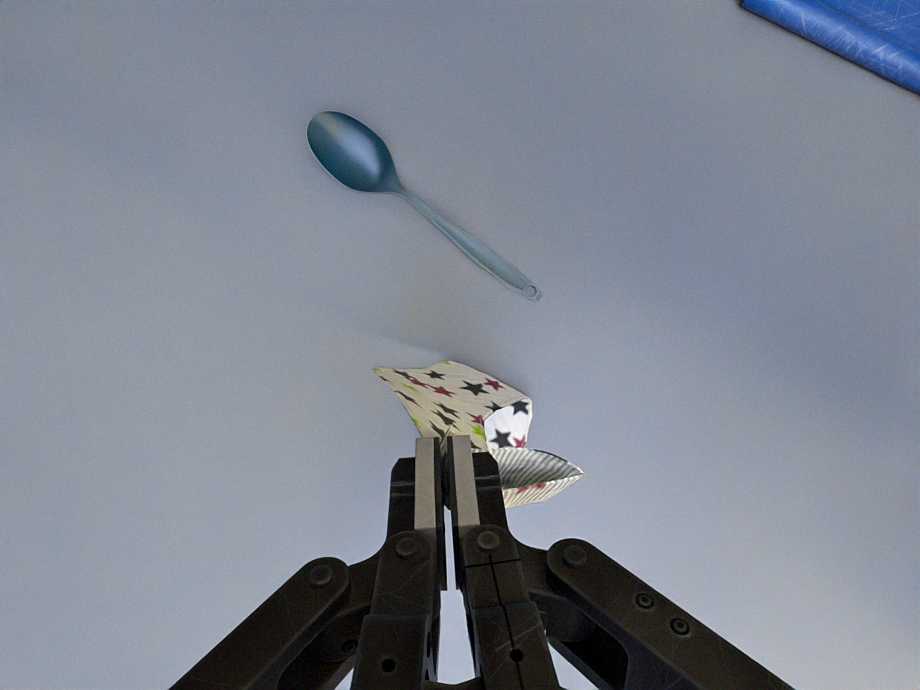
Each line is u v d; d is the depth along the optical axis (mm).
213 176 403
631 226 408
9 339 394
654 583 396
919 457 405
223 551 391
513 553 131
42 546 388
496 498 153
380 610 120
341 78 409
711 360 405
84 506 390
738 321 407
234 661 111
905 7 408
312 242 403
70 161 401
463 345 401
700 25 417
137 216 401
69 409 393
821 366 407
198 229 401
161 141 404
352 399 398
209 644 387
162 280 399
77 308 397
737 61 416
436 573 135
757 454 402
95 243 399
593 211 408
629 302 406
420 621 112
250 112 406
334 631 126
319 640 127
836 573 399
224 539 391
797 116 415
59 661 384
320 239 403
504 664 104
